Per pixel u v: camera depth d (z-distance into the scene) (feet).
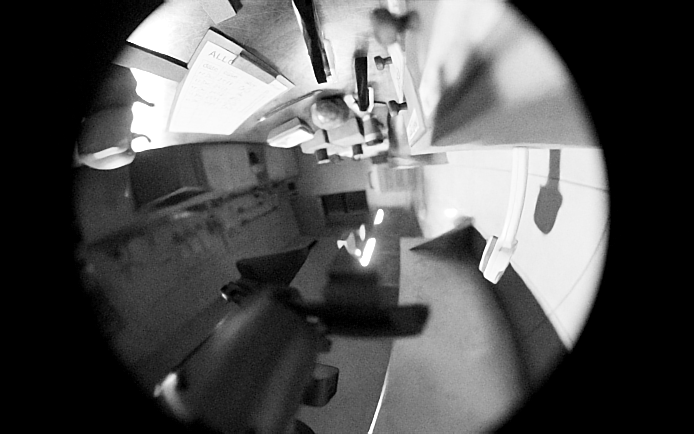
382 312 0.186
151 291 1.972
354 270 0.206
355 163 8.471
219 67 0.218
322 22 0.183
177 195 1.861
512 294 0.364
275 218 10.445
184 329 2.662
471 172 1.030
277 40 0.220
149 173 0.996
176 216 3.210
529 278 0.261
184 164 1.581
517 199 0.232
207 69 0.193
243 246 7.611
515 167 0.216
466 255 1.093
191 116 0.365
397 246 4.375
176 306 2.892
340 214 11.317
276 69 0.372
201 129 0.519
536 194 0.265
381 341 2.981
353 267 0.215
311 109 0.813
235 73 0.289
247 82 0.373
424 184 3.624
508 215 0.277
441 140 0.214
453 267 1.033
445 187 1.928
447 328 0.542
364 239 5.182
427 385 0.266
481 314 0.485
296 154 10.137
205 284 4.786
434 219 2.794
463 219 1.329
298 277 7.050
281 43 0.240
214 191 4.639
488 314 0.449
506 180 0.522
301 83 0.531
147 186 1.002
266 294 0.177
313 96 0.696
